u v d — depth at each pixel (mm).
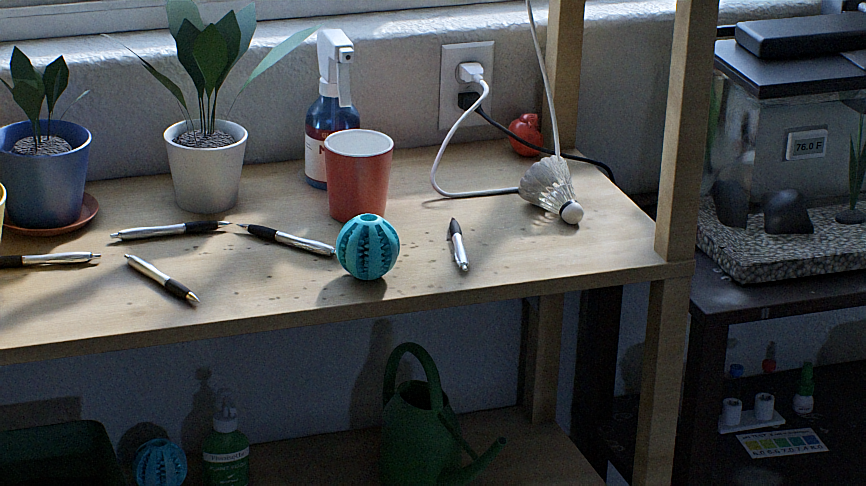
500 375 2723
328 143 2301
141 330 2052
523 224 2325
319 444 2634
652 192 2676
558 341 2658
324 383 2631
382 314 2142
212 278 2167
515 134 2490
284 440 2641
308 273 2187
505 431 2683
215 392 2580
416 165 2472
